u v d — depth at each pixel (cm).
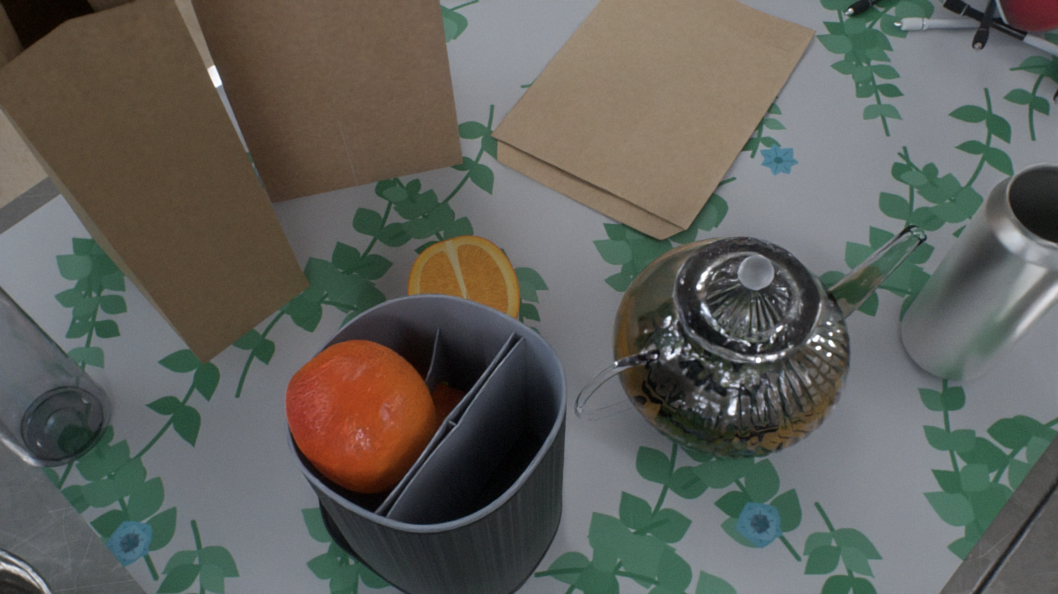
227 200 58.5
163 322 68.9
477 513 42.8
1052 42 80.5
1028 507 61.4
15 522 62.0
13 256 71.8
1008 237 52.7
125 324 68.8
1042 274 52.7
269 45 62.0
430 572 50.3
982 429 63.9
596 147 75.3
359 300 69.5
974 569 59.6
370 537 48.7
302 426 47.7
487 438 53.8
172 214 56.4
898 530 60.6
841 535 60.5
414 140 71.8
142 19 46.5
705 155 74.8
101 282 70.6
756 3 83.5
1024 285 54.0
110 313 69.3
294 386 48.6
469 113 78.0
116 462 63.7
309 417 47.4
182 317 62.3
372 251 71.6
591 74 79.2
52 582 60.1
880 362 66.4
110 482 63.0
